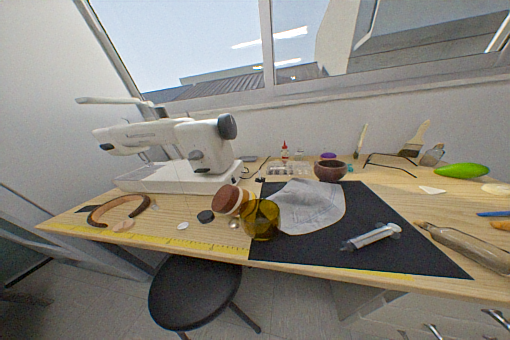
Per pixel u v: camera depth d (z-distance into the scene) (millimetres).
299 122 657
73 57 521
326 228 291
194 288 442
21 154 420
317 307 652
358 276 207
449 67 474
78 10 578
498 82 461
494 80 452
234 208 295
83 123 547
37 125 447
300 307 658
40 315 736
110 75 630
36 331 678
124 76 727
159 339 610
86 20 601
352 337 559
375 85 536
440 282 191
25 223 431
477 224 265
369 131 624
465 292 179
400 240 251
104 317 700
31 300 722
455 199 330
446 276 196
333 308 643
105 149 436
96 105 584
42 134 456
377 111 573
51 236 477
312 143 708
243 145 791
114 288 820
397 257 225
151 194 508
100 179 597
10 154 404
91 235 345
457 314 263
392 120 582
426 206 319
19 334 674
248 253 258
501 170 621
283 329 599
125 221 365
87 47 558
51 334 662
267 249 262
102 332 650
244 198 307
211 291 430
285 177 521
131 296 773
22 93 422
